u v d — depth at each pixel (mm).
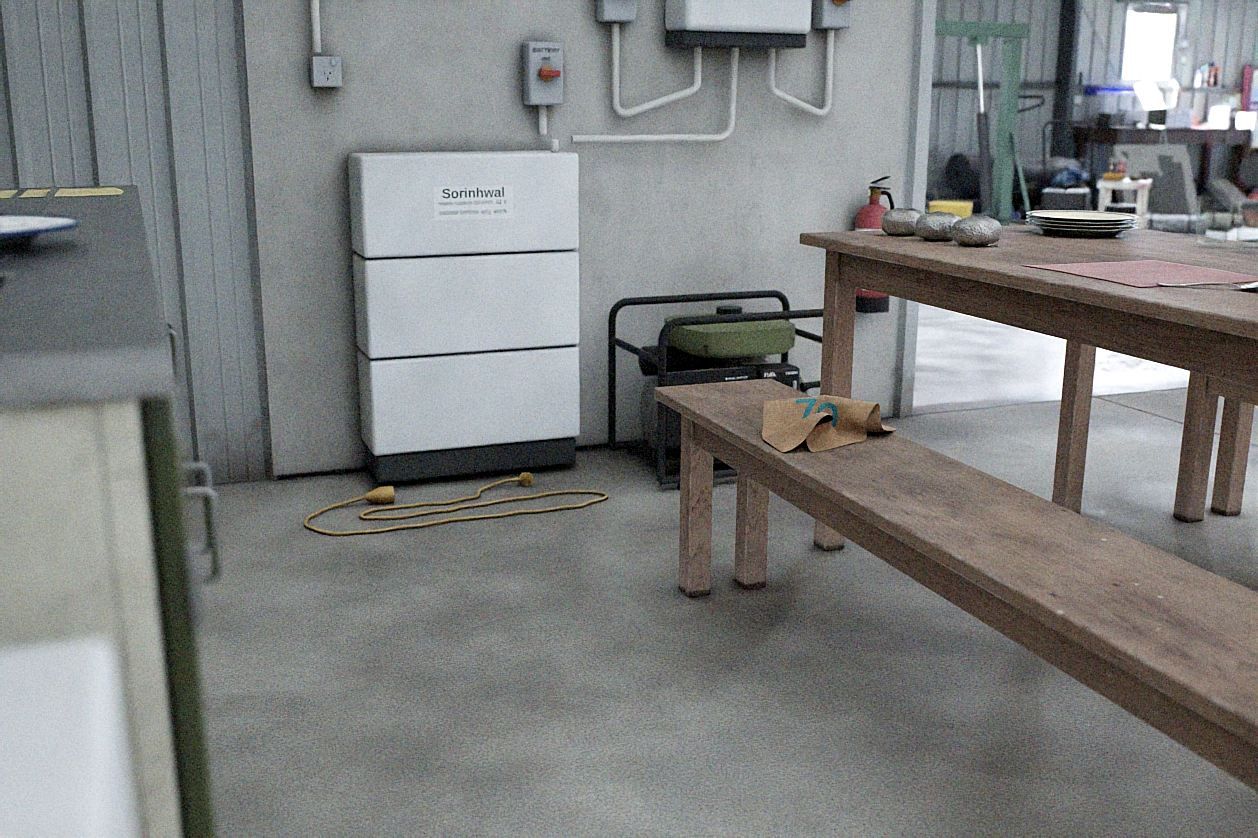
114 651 663
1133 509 3324
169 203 3316
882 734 2130
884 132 3991
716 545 3048
